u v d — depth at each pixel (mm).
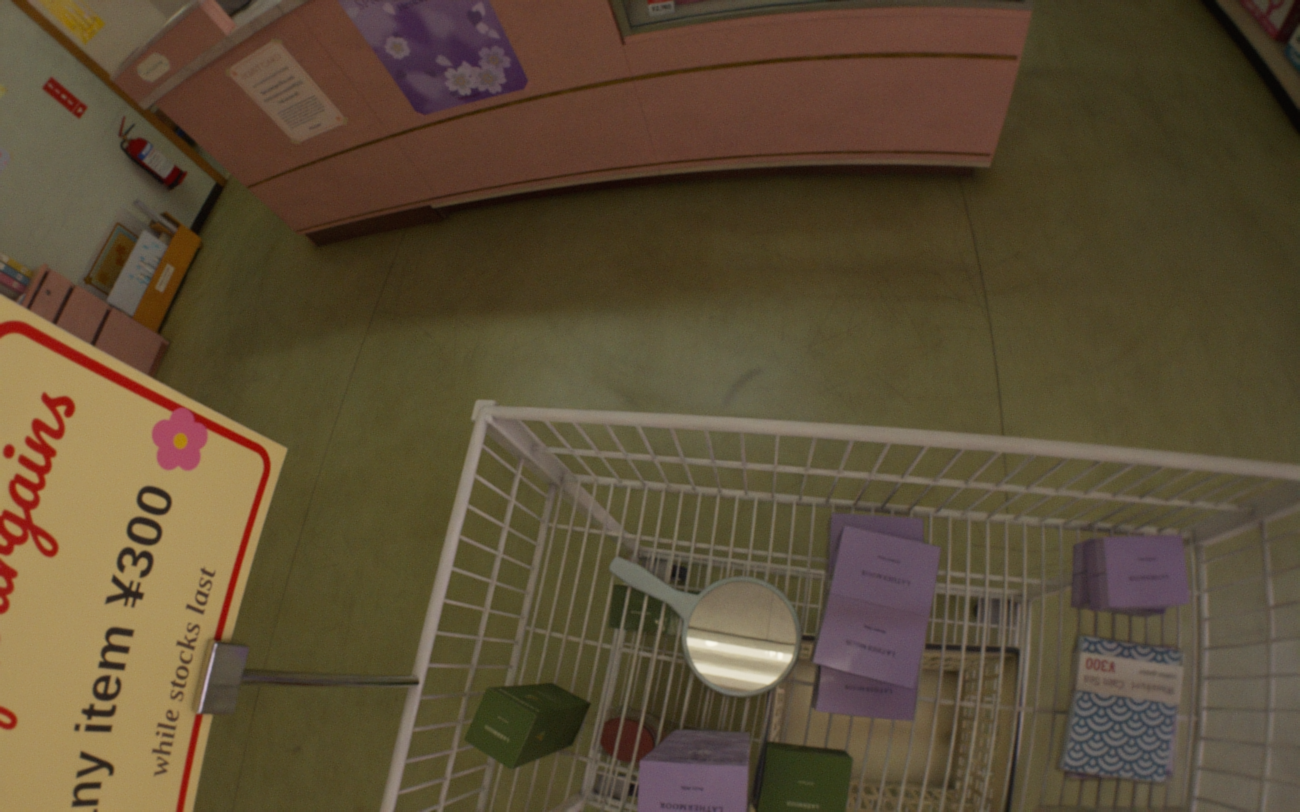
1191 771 251
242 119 1483
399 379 1658
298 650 1462
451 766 473
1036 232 979
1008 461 885
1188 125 806
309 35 1161
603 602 1161
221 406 2054
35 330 167
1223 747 491
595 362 1384
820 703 413
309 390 1832
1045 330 915
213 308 2396
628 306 1402
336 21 1115
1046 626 757
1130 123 902
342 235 2055
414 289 1783
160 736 222
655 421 410
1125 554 305
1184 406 713
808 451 1083
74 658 186
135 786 207
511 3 1013
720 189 1412
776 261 1264
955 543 890
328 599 1479
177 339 2465
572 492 671
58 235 2135
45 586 176
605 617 556
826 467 1056
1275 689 458
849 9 812
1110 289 857
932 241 1098
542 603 1219
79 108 2075
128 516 210
